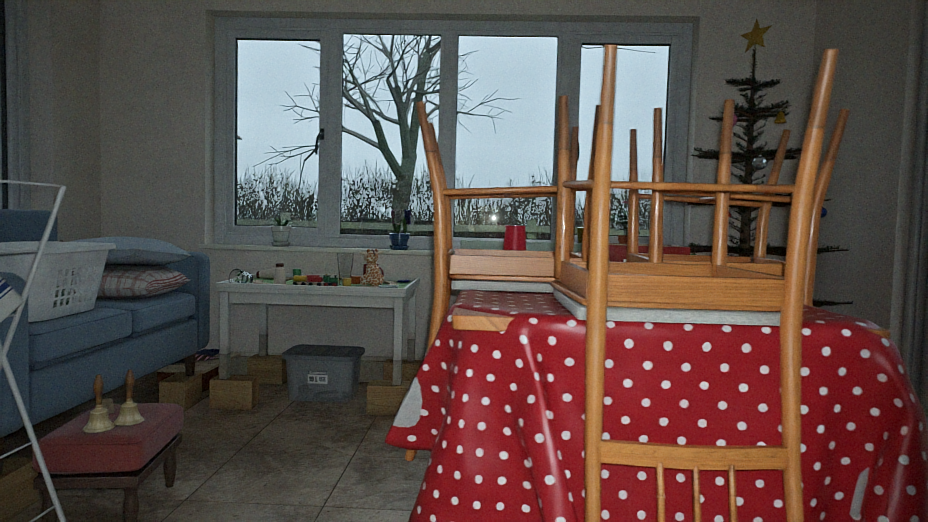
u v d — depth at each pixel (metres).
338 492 2.210
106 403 2.099
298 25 3.738
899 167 2.734
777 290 1.135
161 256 2.814
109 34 3.677
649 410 1.207
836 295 3.193
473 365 1.253
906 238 2.744
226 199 3.827
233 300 3.109
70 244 2.495
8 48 3.190
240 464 2.435
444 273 1.631
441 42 3.705
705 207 3.571
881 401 1.188
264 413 3.064
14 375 1.901
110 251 2.645
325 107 3.770
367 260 3.333
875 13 2.945
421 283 3.669
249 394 3.106
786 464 1.123
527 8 3.559
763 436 1.196
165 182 3.708
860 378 1.194
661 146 1.611
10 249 2.015
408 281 3.555
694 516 1.100
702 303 1.138
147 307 2.645
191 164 3.695
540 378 1.181
